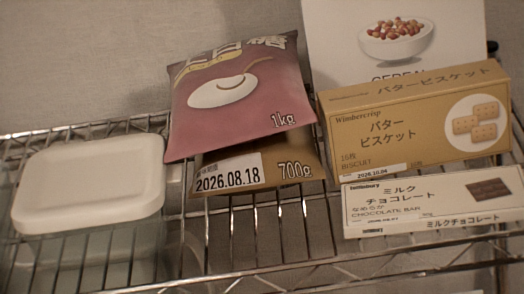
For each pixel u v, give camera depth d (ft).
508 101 3.241
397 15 3.473
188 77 3.402
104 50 3.953
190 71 3.433
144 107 4.066
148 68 3.992
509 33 3.974
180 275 3.022
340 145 3.242
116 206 2.994
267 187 3.227
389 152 3.273
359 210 3.094
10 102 4.038
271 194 4.261
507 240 4.253
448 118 3.243
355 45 3.518
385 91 3.252
